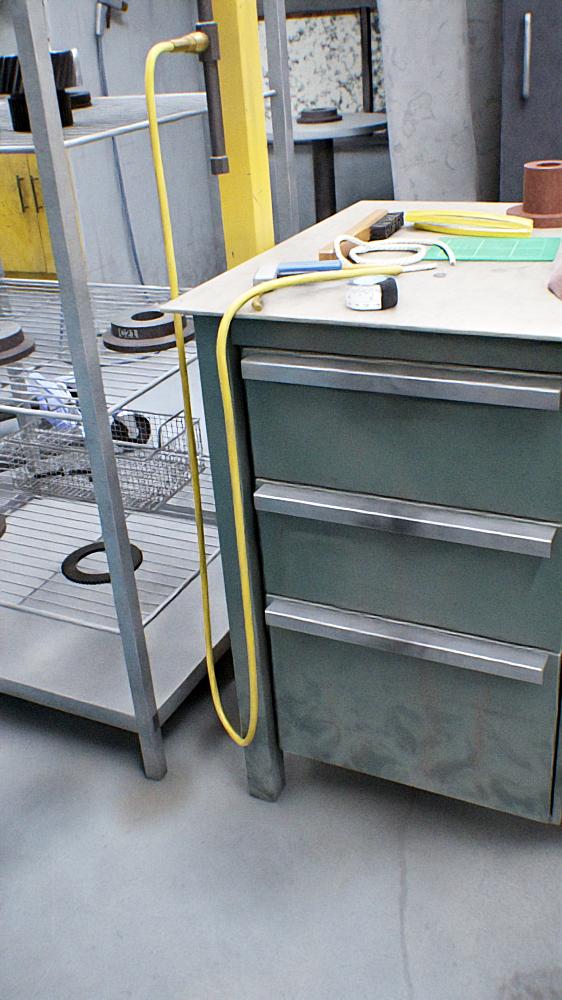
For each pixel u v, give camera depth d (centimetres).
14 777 174.9
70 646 192.1
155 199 403.5
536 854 150.5
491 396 111.7
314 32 386.2
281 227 187.3
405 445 123.6
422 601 133.2
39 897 150.3
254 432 133.3
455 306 116.6
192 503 266.4
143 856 156.3
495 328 108.1
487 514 122.8
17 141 134.1
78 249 130.5
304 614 140.8
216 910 145.8
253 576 144.7
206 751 177.4
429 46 278.9
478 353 113.7
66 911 147.6
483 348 113.2
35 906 148.8
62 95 143.1
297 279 124.1
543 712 132.3
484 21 283.8
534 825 155.7
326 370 120.0
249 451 137.7
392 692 142.9
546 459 115.8
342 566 136.7
